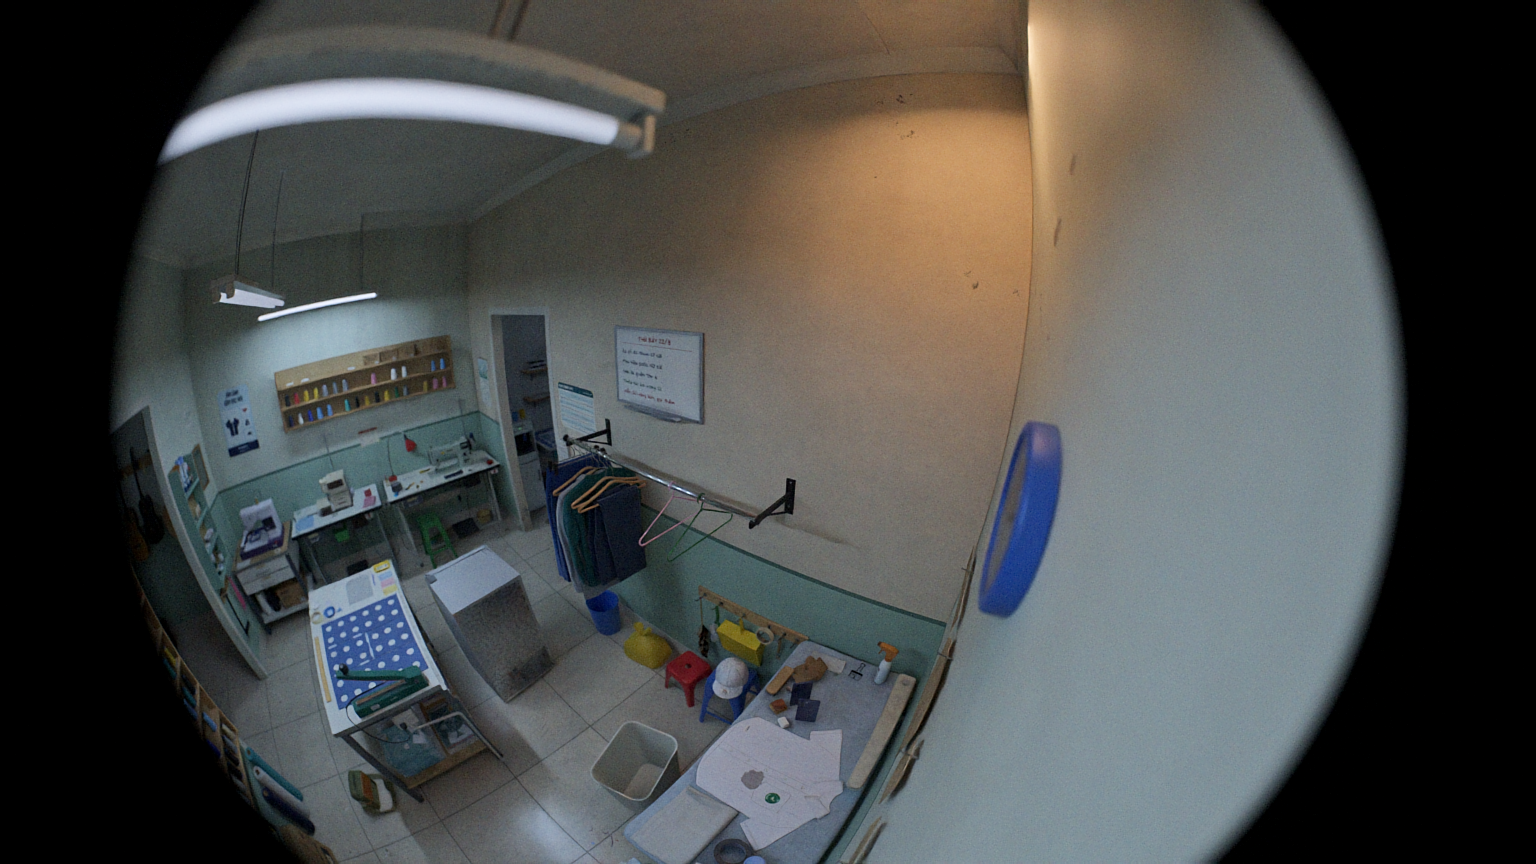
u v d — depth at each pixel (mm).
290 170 699
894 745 1008
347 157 943
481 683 1771
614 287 1876
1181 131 78
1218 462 76
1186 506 94
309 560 1879
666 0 665
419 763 906
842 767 991
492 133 1344
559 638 2338
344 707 680
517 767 1286
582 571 1816
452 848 600
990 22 593
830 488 1456
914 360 1184
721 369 1612
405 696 920
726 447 1692
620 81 268
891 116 1007
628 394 1968
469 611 1535
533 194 2190
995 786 149
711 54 985
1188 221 96
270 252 1288
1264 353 51
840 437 1388
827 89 1084
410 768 845
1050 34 274
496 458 3511
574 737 1598
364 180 1292
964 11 584
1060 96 328
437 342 2973
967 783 200
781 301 1394
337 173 1035
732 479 1716
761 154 1287
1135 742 58
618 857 923
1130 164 157
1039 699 172
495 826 866
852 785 822
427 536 2668
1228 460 69
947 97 891
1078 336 346
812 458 1471
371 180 1339
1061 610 211
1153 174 125
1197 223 88
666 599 2273
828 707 1265
